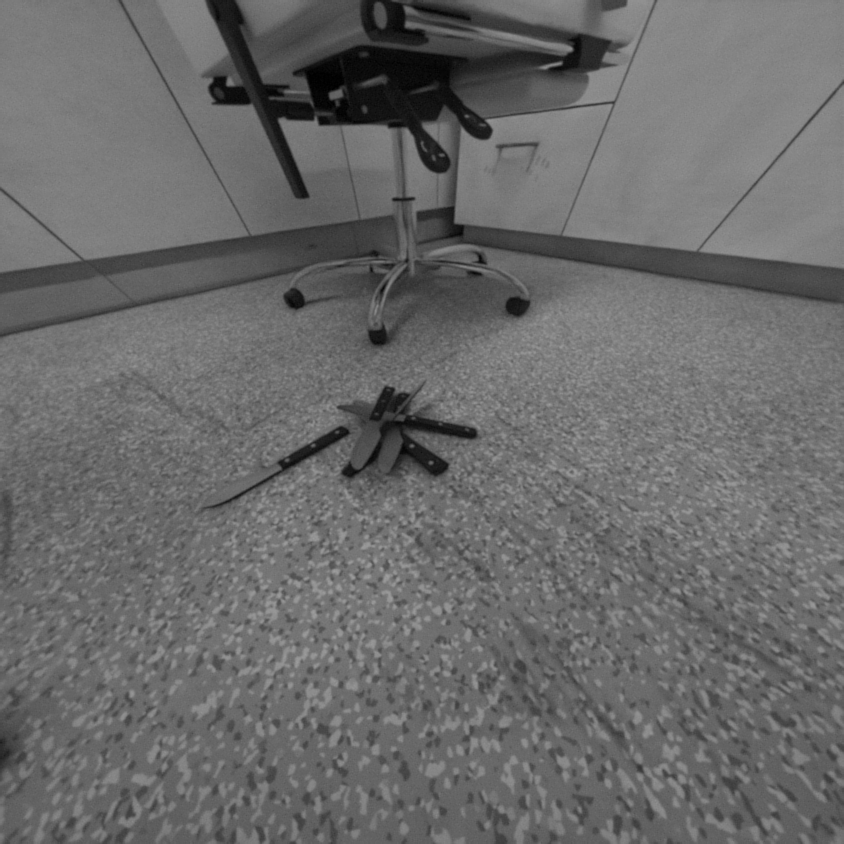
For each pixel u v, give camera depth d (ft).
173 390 1.508
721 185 1.999
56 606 0.770
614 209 2.485
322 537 0.891
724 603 0.731
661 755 0.550
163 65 1.666
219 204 2.244
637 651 0.665
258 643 0.697
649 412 1.273
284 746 0.572
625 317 2.012
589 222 2.674
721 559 0.809
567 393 1.391
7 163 1.570
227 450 1.176
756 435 1.153
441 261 1.992
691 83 1.801
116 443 1.226
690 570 0.790
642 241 2.506
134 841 0.496
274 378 1.565
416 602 0.752
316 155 2.421
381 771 0.545
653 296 2.287
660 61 1.822
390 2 0.724
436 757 0.556
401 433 1.136
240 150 2.111
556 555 0.830
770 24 1.518
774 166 1.804
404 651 0.678
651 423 1.221
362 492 1.008
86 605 0.769
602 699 0.609
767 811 0.500
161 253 2.359
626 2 0.945
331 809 0.515
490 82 1.274
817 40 1.467
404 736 0.578
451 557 0.835
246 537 0.898
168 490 1.038
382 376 1.548
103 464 1.140
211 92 1.395
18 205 1.683
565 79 1.268
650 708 0.597
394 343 1.825
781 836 0.482
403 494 0.997
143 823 0.510
